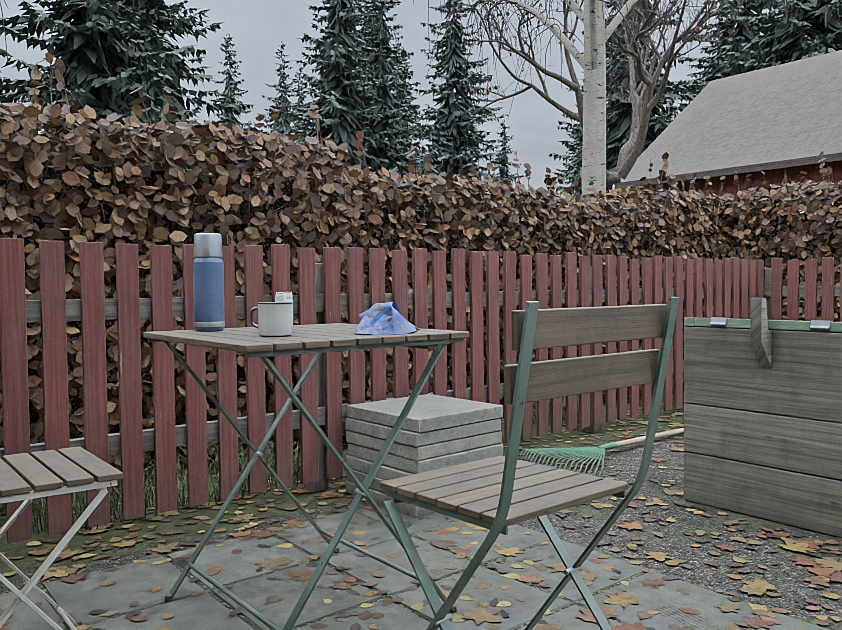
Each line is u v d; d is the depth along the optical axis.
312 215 3.603
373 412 2.875
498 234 4.772
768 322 2.600
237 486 2.110
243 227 3.657
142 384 3.109
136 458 2.516
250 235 3.418
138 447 2.520
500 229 4.421
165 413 2.576
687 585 2.059
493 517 1.221
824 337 2.452
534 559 2.258
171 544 2.417
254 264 2.775
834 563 2.198
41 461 1.672
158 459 2.564
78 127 3.078
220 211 3.316
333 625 1.839
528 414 3.743
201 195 3.518
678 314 4.581
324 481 3.055
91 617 1.896
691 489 2.849
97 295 2.425
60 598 2.013
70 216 3.001
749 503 2.670
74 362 3.040
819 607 1.909
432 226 4.204
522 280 3.694
